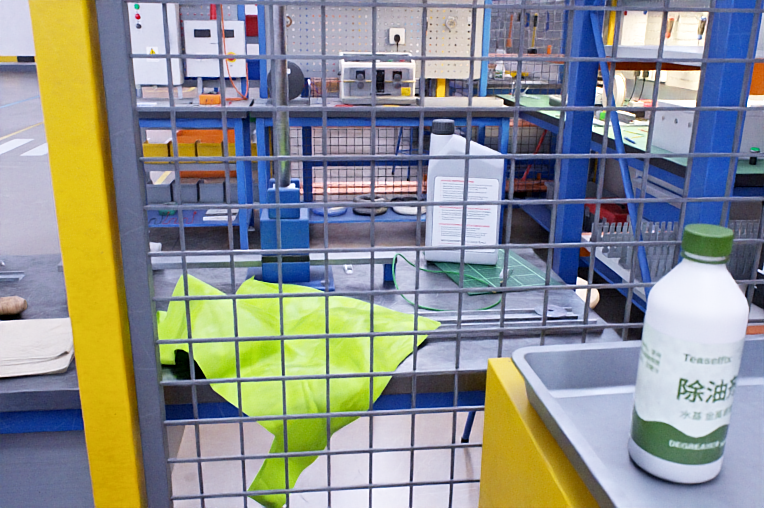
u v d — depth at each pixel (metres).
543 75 5.788
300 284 1.192
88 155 0.683
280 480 0.916
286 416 0.816
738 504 0.518
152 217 4.033
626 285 0.814
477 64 4.261
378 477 2.027
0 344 0.971
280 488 0.911
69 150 0.680
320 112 3.684
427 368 0.939
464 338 1.030
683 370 0.510
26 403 0.876
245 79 4.127
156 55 0.682
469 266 1.327
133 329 0.755
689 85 3.515
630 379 0.679
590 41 1.277
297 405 0.877
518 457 0.644
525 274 1.289
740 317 0.499
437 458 2.119
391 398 0.968
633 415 0.560
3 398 0.870
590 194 4.038
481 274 1.286
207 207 0.732
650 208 2.529
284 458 0.918
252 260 1.196
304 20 4.075
